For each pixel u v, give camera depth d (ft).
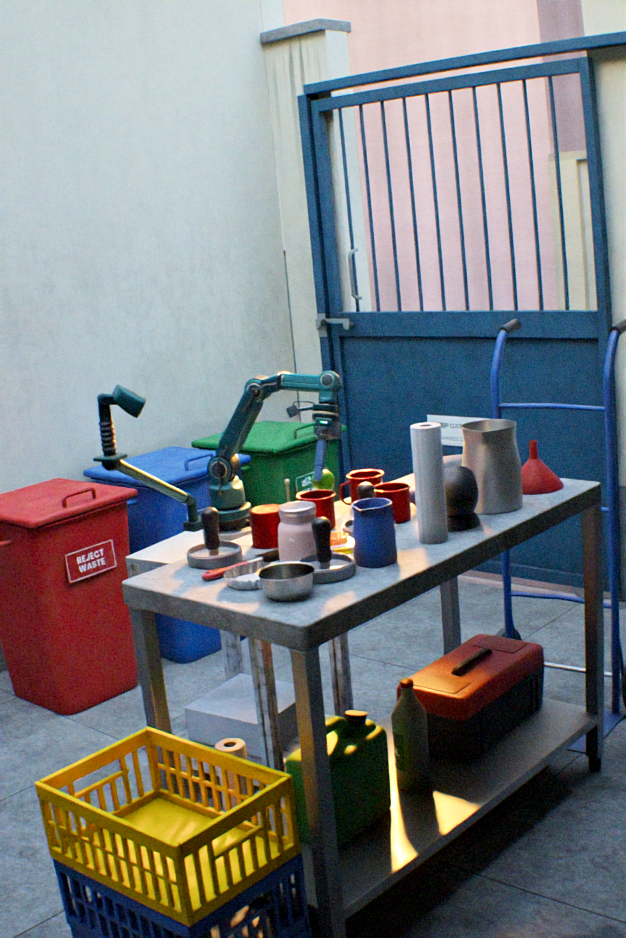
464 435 8.354
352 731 7.879
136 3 13.675
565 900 7.643
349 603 6.692
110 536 11.777
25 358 13.015
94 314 13.706
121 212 13.864
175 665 12.895
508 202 13.182
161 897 6.145
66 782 6.883
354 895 7.057
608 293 12.592
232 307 15.424
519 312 13.391
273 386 8.950
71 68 13.063
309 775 6.645
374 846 7.637
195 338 14.972
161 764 7.425
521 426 13.816
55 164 13.054
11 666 12.153
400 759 8.313
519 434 13.863
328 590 6.964
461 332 14.040
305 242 15.773
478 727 8.713
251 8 15.165
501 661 9.188
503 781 8.355
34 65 12.666
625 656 11.851
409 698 8.253
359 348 15.316
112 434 8.160
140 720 11.465
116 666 12.063
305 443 13.802
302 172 15.511
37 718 11.691
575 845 8.350
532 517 8.150
